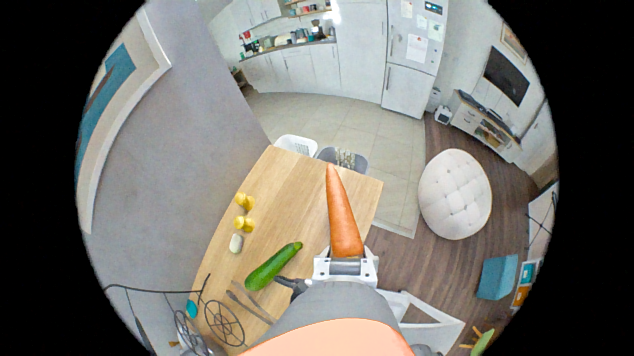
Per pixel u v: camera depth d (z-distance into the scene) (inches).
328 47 49.64
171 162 8.20
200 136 10.49
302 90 85.39
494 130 32.62
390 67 43.30
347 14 30.74
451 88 44.97
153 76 3.26
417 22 19.39
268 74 79.15
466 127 43.89
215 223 15.00
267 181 17.31
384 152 52.66
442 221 27.11
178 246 9.58
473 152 42.66
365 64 50.31
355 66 53.65
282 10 40.53
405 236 36.31
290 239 13.35
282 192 16.17
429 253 31.16
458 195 23.80
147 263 4.88
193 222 11.69
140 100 3.36
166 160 7.64
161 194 7.58
